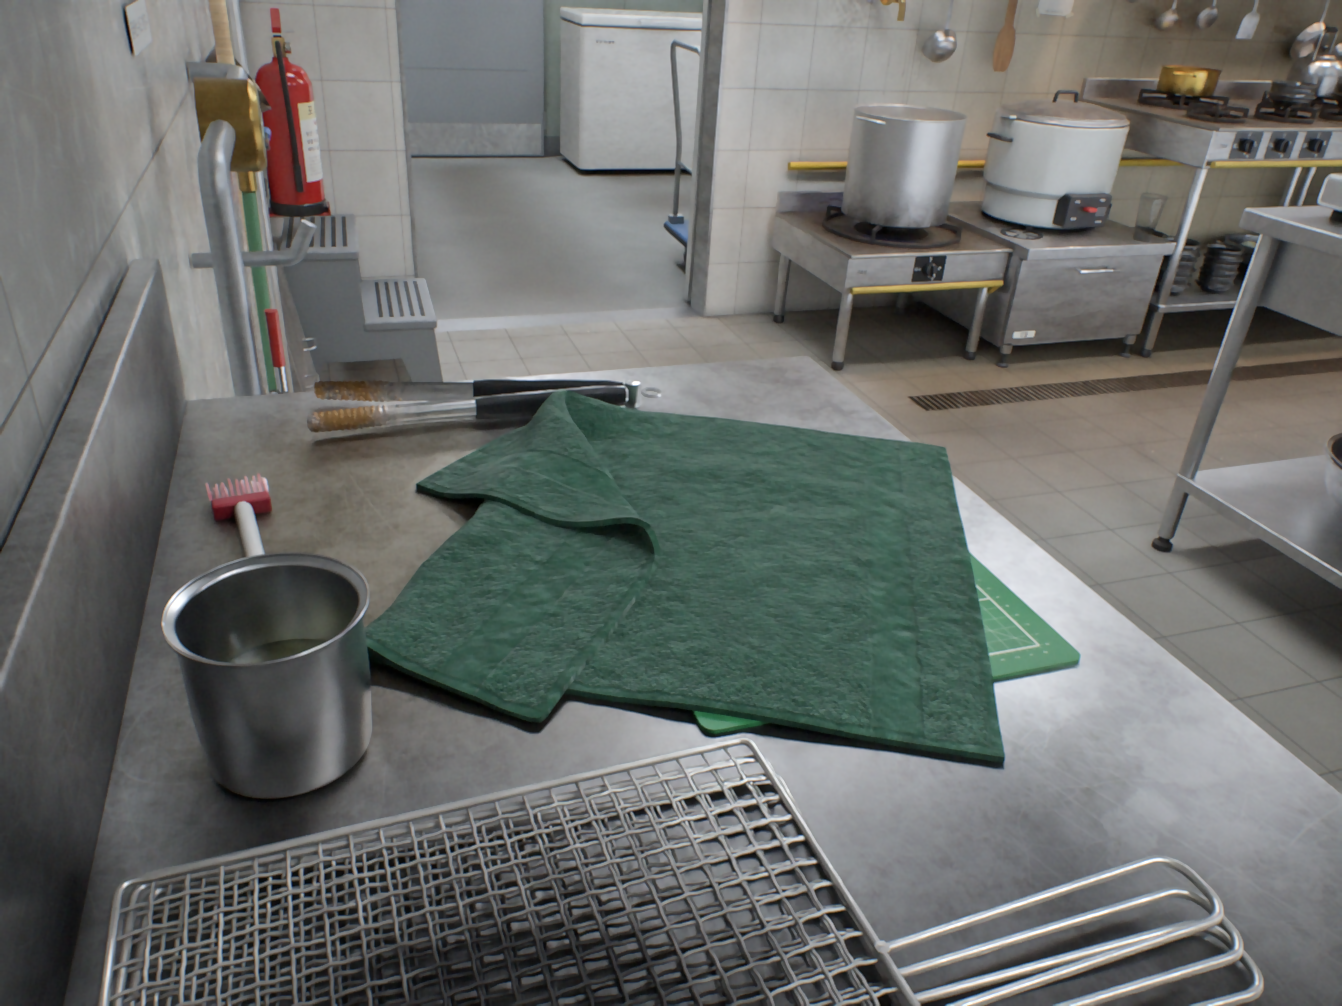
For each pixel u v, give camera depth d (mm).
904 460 799
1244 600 2217
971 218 3534
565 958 380
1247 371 3530
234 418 807
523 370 3161
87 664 449
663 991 386
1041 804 483
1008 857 454
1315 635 2113
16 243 496
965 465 2736
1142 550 2385
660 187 5681
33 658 378
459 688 523
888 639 582
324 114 2995
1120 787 497
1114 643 603
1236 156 3266
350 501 701
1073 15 3623
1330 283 1955
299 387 2336
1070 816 478
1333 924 432
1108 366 3493
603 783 479
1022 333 3383
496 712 519
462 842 432
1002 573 666
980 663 567
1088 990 397
